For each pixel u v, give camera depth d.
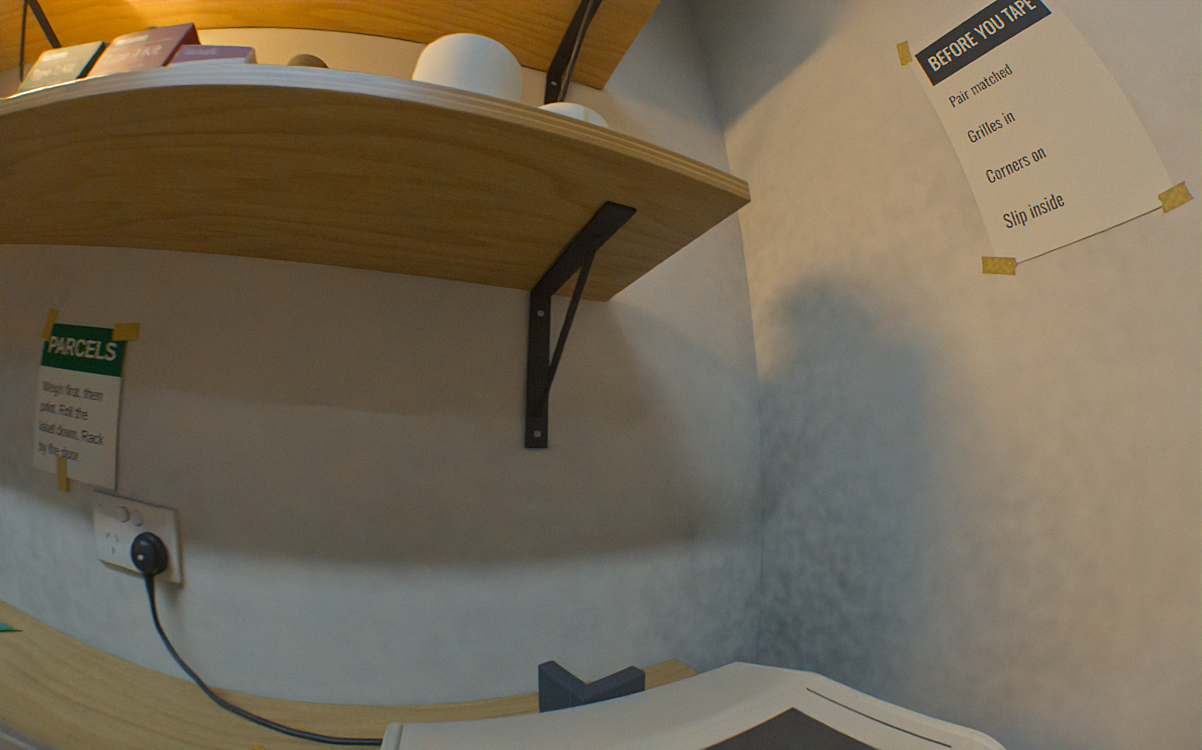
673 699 0.142
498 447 0.392
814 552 0.422
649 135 0.577
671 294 0.522
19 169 0.087
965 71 0.259
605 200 0.268
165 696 0.152
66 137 0.100
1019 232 0.236
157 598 0.209
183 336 0.279
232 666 0.227
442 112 0.182
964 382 0.289
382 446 0.346
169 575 0.219
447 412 0.379
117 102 0.105
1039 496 0.202
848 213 0.427
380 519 0.330
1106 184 0.143
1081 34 0.115
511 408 0.406
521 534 0.381
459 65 0.228
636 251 0.344
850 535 0.382
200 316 0.290
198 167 0.183
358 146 0.199
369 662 0.289
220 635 0.232
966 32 0.242
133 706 0.112
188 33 0.182
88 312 0.224
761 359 0.554
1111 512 0.131
